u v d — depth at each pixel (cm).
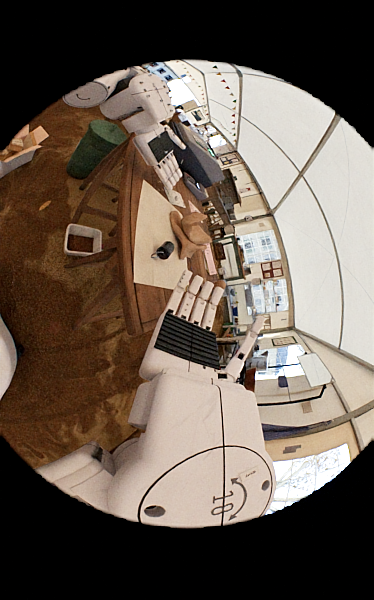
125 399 76.1
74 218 54.8
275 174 228.1
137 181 20.3
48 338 43.0
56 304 51.3
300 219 222.1
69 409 37.0
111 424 55.8
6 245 19.3
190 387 5.3
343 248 119.4
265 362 174.5
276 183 248.0
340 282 140.2
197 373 10.9
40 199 32.9
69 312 58.4
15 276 27.5
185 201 42.4
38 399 22.8
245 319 424.3
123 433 59.2
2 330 11.0
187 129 30.8
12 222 19.3
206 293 20.8
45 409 23.2
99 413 53.1
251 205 373.3
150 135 11.9
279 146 138.5
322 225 157.3
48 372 36.4
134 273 18.9
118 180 93.9
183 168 43.9
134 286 19.0
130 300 17.7
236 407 5.1
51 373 37.9
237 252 350.8
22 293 31.8
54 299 50.4
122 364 84.8
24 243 30.8
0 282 18.2
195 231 31.0
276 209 305.2
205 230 58.7
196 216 28.4
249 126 162.9
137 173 20.2
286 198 241.9
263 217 359.9
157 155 16.5
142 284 20.2
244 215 392.0
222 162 388.4
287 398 116.8
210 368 12.1
